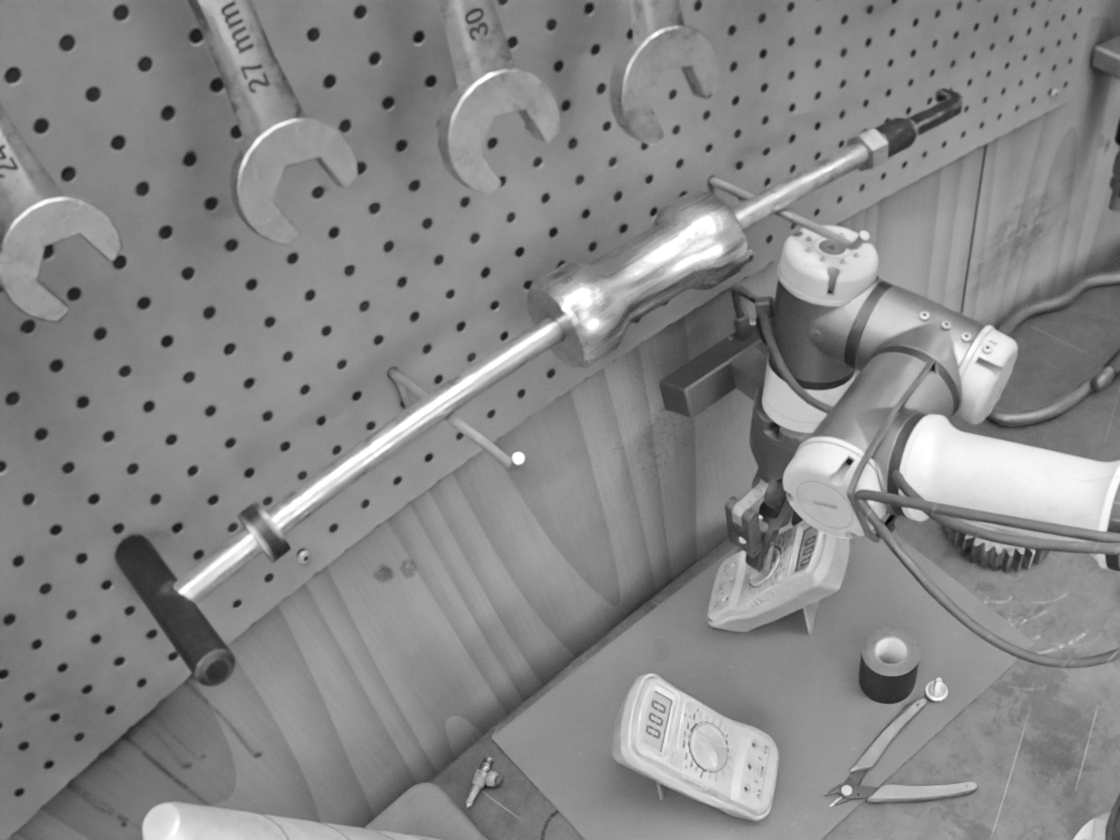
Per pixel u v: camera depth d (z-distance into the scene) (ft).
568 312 1.691
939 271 3.121
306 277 1.509
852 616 3.073
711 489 3.069
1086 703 2.971
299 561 1.930
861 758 2.844
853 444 1.844
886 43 2.073
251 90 1.060
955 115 2.100
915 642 2.852
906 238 2.860
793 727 2.919
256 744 2.295
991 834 2.802
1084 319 3.664
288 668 2.221
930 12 2.085
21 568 1.433
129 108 1.086
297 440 1.732
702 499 3.070
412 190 1.540
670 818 2.803
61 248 1.151
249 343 1.513
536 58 1.514
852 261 1.966
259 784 2.393
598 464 2.591
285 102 1.106
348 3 1.207
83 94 1.023
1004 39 2.340
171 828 1.403
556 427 2.373
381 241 1.570
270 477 1.740
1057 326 3.641
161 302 1.336
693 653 3.016
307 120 1.143
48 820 1.903
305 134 1.155
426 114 1.449
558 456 2.452
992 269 3.351
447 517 2.303
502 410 2.088
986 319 3.580
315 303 1.559
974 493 1.794
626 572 3.037
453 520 2.326
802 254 1.956
